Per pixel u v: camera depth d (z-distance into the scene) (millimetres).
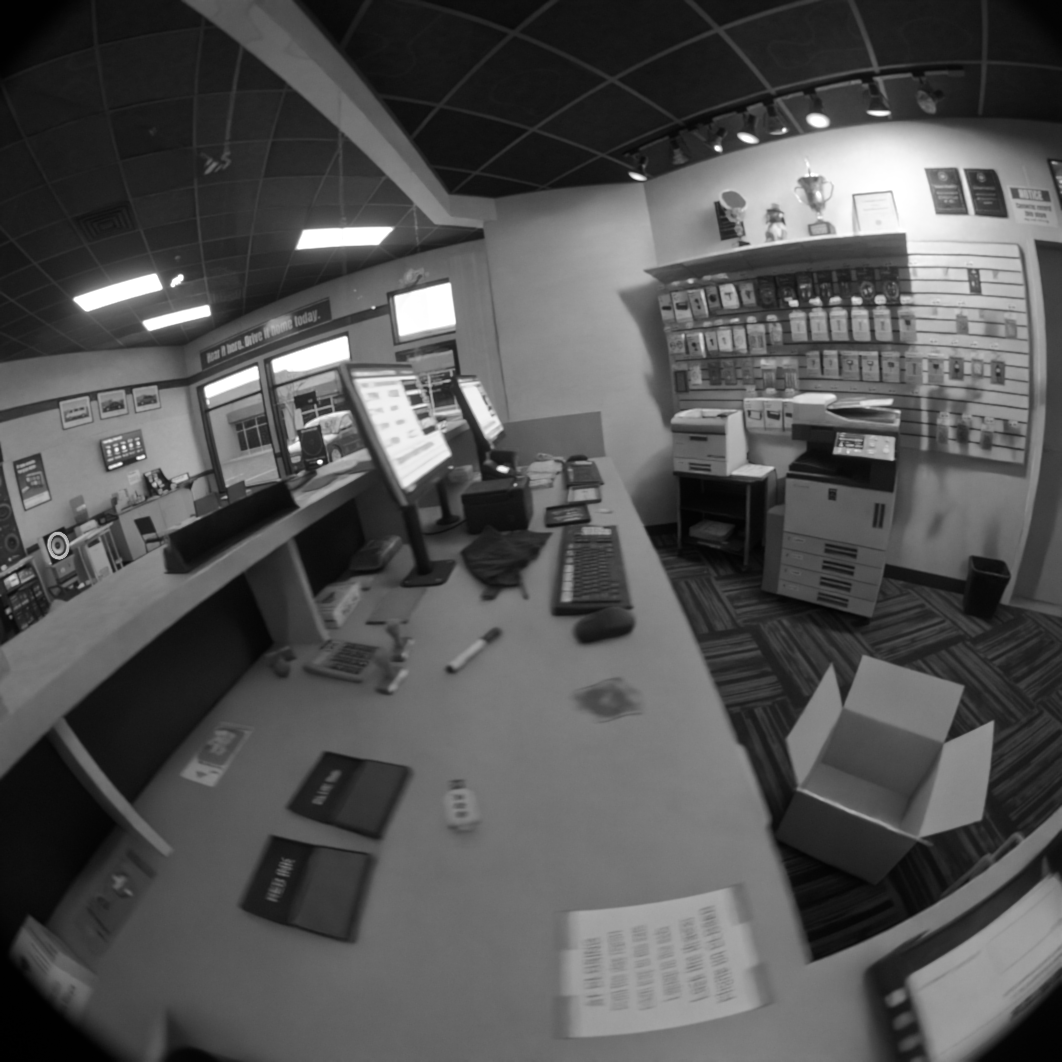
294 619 750
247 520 619
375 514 1251
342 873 291
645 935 230
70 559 3216
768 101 1293
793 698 1498
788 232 1975
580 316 2952
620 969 201
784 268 2085
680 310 2584
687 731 467
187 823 313
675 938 220
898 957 98
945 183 1077
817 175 1526
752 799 347
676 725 481
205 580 459
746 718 1471
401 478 795
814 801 800
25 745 130
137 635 324
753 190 2010
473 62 1097
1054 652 961
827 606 1984
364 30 746
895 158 1239
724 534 2734
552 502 1500
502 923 257
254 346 6050
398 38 845
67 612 335
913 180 1228
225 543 552
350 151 2420
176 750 437
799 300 2096
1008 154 663
